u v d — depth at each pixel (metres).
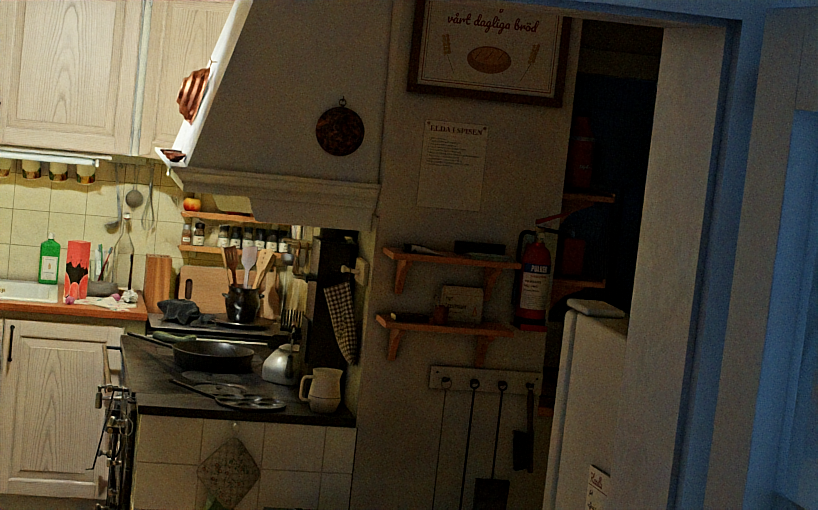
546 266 5.469
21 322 6.599
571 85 5.530
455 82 5.442
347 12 5.524
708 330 1.709
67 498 6.772
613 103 9.819
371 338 5.508
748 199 1.635
